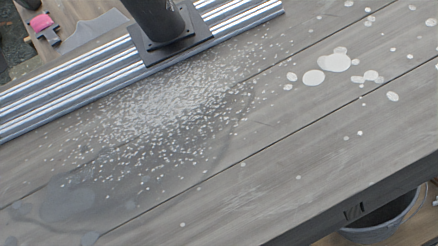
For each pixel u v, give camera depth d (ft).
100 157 1.957
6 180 2.010
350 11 2.033
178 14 2.000
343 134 1.760
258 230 1.654
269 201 1.698
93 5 3.311
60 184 1.937
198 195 1.773
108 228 1.791
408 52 1.869
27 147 2.072
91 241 1.778
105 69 2.110
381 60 1.879
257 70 1.992
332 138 1.762
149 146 1.931
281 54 2.004
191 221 1.728
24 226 1.880
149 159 1.900
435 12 1.933
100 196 1.866
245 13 2.066
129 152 1.939
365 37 1.951
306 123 1.818
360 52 1.921
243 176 1.769
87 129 2.045
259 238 1.640
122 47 2.173
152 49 2.053
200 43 2.032
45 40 3.247
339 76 1.888
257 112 1.893
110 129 2.017
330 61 1.929
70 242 1.799
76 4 3.358
